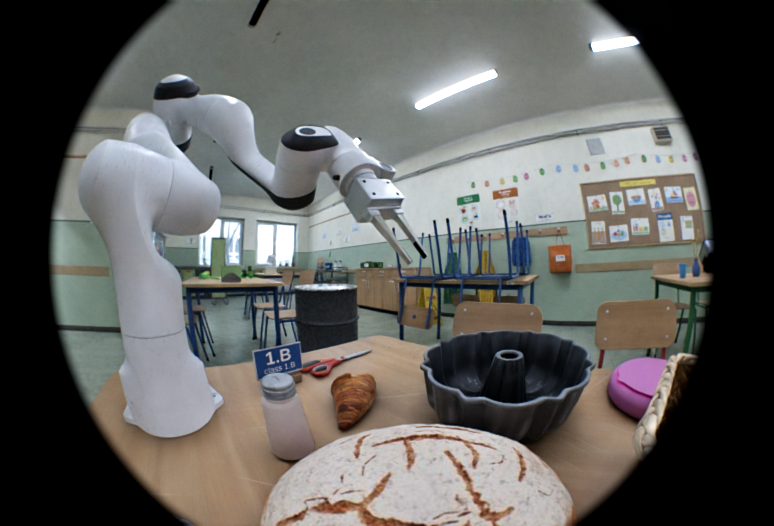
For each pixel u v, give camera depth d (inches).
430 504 2.52
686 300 32.34
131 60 24.81
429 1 39.12
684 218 34.00
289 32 49.71
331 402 12.46
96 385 16.80
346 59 69.85
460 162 138.19
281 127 116.89
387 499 2.79
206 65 51.14
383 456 4.36
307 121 115.05
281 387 7.23
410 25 51.41
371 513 2.40
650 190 49.35
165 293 7.27
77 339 25.87
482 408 7.01
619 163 62.07
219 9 27.97
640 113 43.82
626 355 38.15
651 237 51.15
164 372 6.23
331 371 17.36
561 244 92.23
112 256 4.96
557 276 93.49
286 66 68.31
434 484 3.10
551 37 39.08
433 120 117.88
